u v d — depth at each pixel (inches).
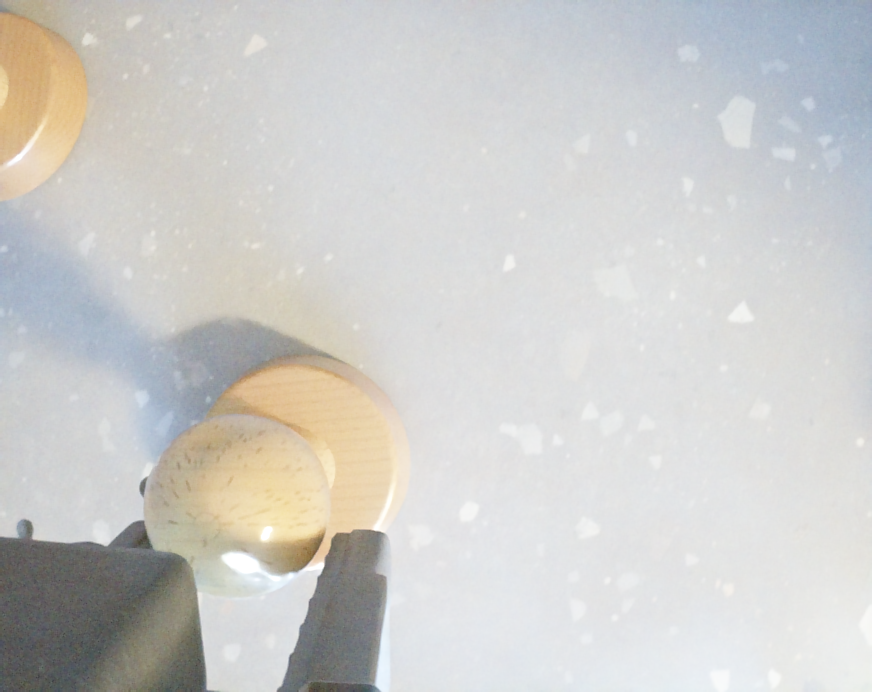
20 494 7.68
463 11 7.83
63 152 7.68
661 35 7.80
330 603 4.12
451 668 7.57
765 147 7.75
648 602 7.58
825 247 7.70
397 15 7.83
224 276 7.75
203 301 7.74
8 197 7.70
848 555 7.57
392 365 7.70
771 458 7.62
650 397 7.66
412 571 7.62
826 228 7.71
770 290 7.69
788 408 7.64
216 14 7.86
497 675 7.57
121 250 7.77
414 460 7.66
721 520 7.60
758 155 7.74
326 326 7.72
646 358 7.67
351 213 7.76
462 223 7.74
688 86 7.78
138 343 7.73
